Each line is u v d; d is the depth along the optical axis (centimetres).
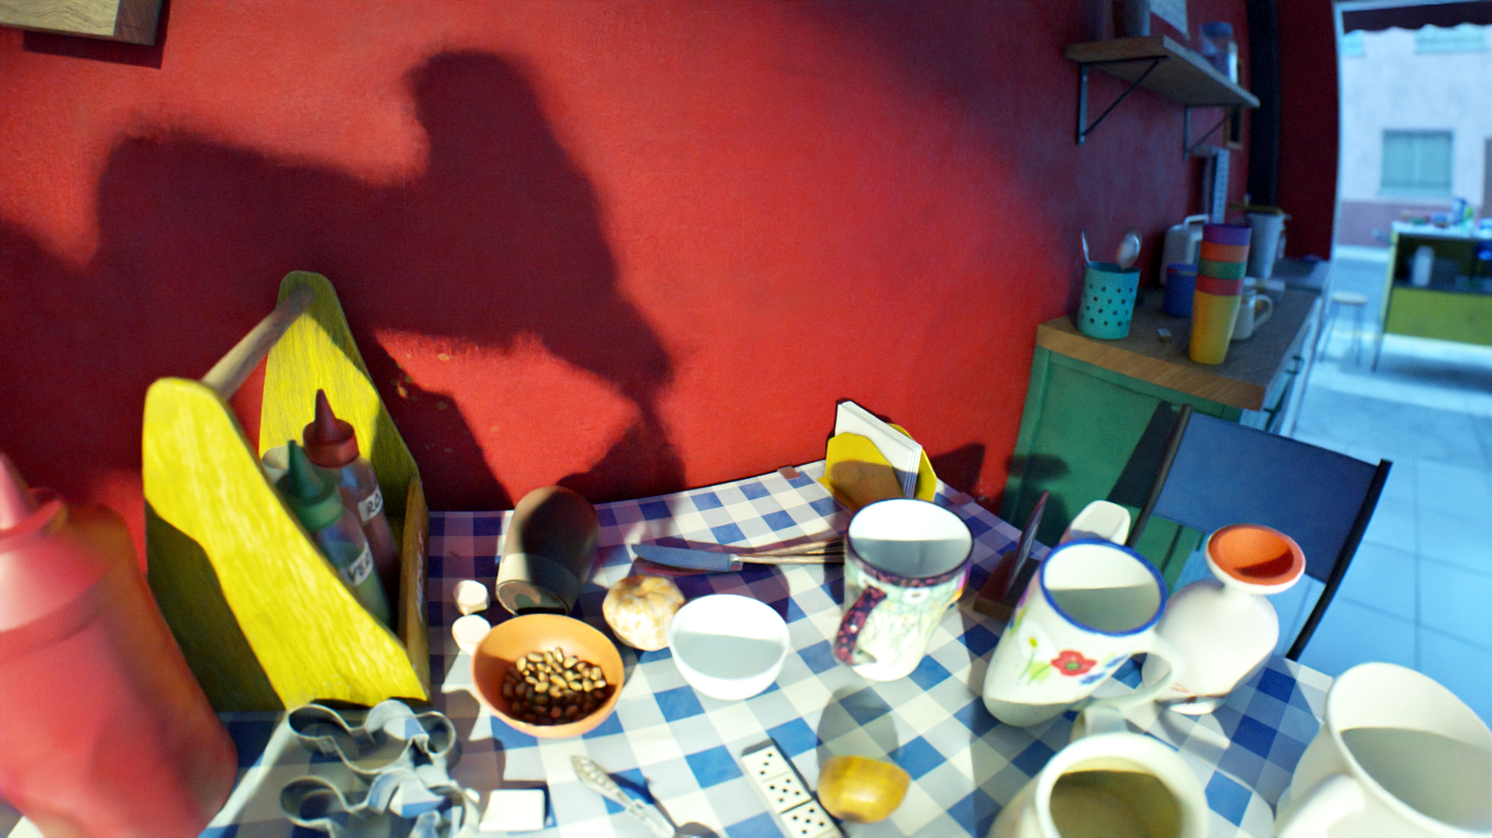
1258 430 46.1
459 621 20.1
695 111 52.5
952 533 29.4
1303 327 72.7
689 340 51.6
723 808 12.2
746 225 55.4
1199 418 53.4
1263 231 125.8
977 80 75.3
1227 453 48.1
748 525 43.9
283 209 30.4
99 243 17.1
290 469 15.3
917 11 68.9
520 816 8.3
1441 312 147.0
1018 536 42.3
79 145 16.2
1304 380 135.1
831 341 61.3
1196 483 49.3
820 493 51.0
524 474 41.0
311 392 27.5
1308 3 159.8
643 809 10.8
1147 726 15.3
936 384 71.4
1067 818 9.8
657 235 50.2
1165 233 117.9
